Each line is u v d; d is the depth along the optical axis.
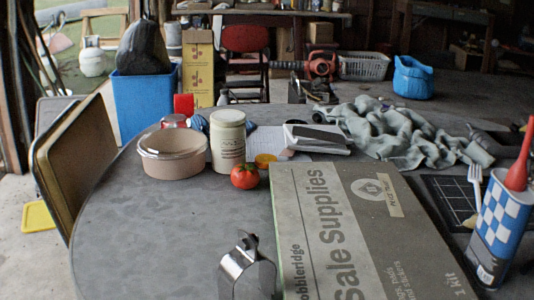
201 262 0.607
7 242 1.696
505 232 0.501
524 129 2.510
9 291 1.407
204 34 2.231
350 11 5.419
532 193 0.492
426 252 0.589
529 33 5.115
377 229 0.644
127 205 0.738
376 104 1.142
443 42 5.595
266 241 0.660
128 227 0.677
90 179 0.872
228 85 2.953
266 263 0.522
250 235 0.471
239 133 0.822
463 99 3.971
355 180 0.788
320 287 0.525
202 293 0.548
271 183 0.771
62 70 4.627
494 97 4.150
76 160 0.815
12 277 1.487
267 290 0.540
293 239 0.619
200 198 0.770
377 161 0.931
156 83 2.173
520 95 4.361
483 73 5.183
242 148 0.845
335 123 1.136
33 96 2.410
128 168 0.867
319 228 0.645
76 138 0.834
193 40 2.217
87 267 0.577
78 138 0.844
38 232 1.798
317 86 2.646
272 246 0.648
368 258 0.579
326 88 2.613
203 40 2.222
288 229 0.642
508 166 0.925
